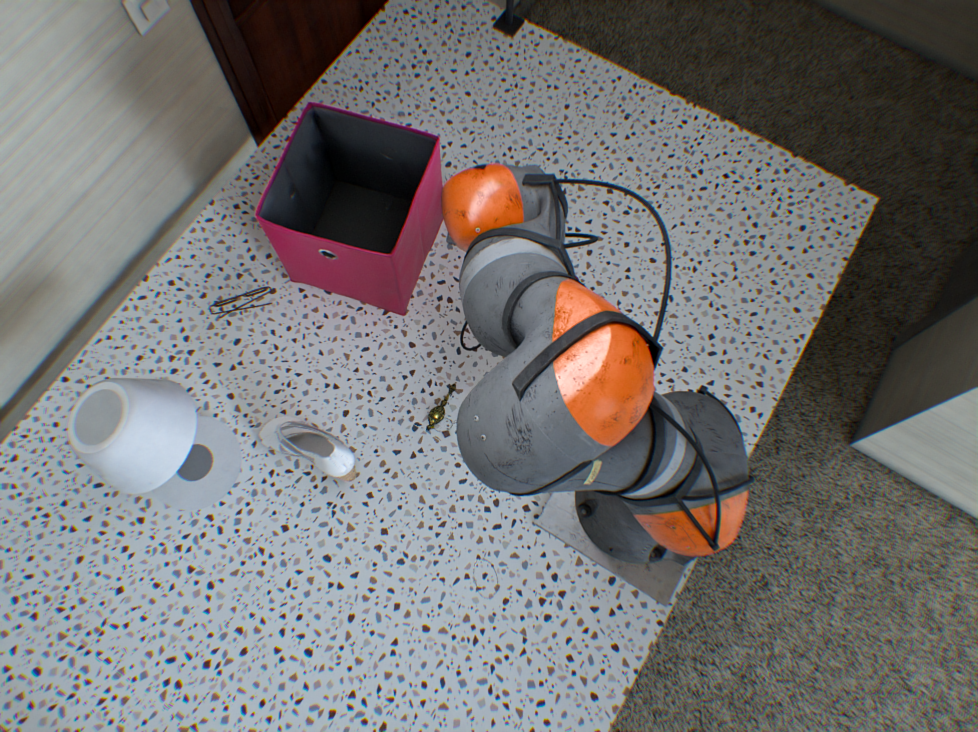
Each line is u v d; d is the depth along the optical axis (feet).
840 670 6.822
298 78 7.258
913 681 6.795
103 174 4.635
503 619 4.415
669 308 5.133
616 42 9.333
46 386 5.212
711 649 6.874
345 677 4.290
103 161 4.577
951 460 6.690
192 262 5.200
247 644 4.343
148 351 4.966
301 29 6.880
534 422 2.220
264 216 4.397
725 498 3.158
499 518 4.621
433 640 4.368
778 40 9.393
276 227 4.286
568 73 5.820
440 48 5.887
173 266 5.187
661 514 3.075
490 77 5.795
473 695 4.268
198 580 4.463
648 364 2.276
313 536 4.565
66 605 4.398
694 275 5.224
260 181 5.436
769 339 5.064
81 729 4.167
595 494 4.335
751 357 5.017
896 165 8.765
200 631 4.363
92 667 4.282
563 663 4.335
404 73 5.796
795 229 5.366
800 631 6.938
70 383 4.879
